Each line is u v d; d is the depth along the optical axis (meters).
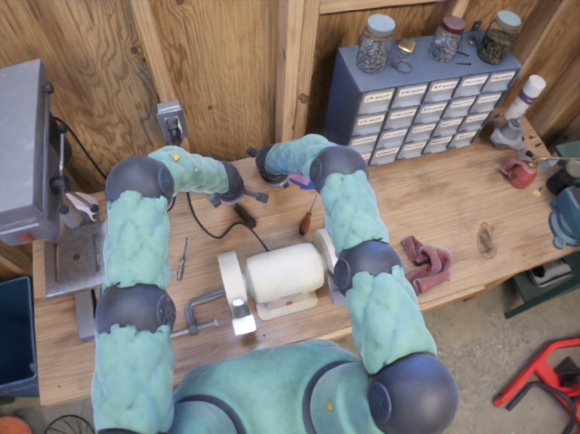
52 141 0.804
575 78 1.521
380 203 1.286
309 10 0.907
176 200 1.263
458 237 1.241
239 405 0.617
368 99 0.991
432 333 1.972
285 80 1.092
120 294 0.491
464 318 2.011
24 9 0.776
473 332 1.978
